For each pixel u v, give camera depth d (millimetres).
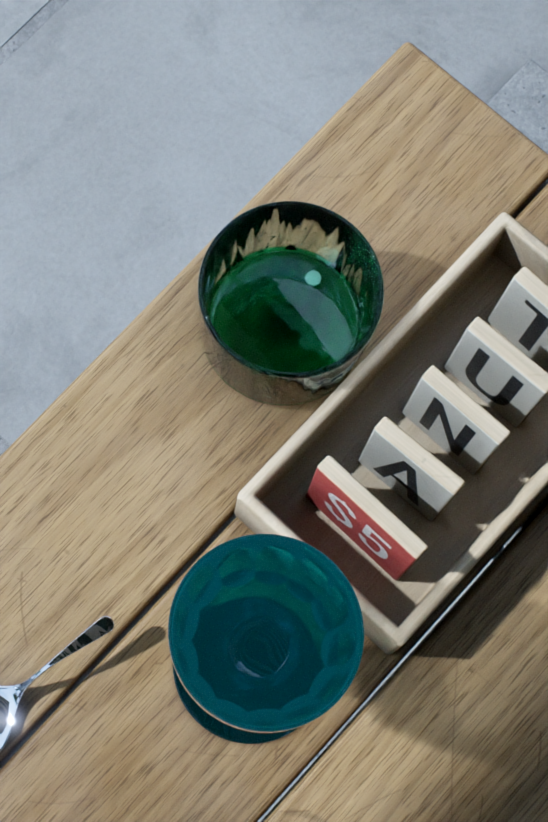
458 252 869
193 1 1973
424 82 896
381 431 766
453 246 870
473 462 812
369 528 773
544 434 835
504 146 884
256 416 849
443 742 802
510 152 883
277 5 1969
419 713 806
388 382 844
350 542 823
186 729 808
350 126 890
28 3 1979
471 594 822
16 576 830
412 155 885
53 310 1875
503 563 825
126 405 852
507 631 816
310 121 1928
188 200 1906
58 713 812
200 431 847
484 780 797
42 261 1891
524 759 799
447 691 809
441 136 887
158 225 1899
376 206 877
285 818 795
